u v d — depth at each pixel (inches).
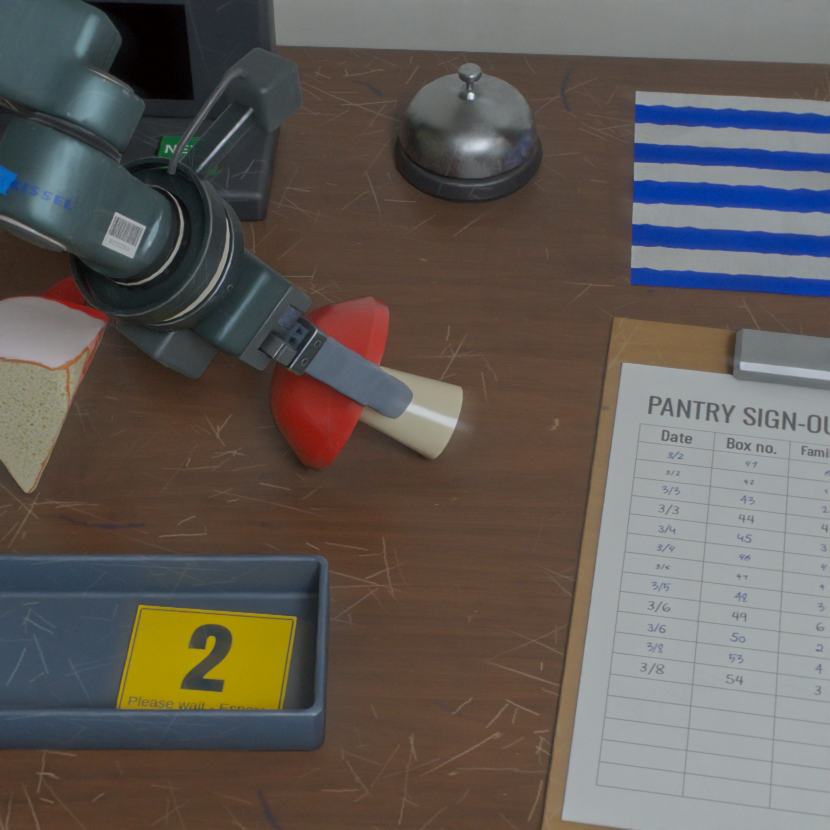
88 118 30.95
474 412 41.86
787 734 36.42
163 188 33.99
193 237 33.46
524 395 42.17
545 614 38.44
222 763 36.27
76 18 31.12
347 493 40.43
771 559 39.05
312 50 49.82
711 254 44.92
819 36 49.08
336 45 50.10
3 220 31.15
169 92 46.03
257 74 33.89
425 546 39.54
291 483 40.61
